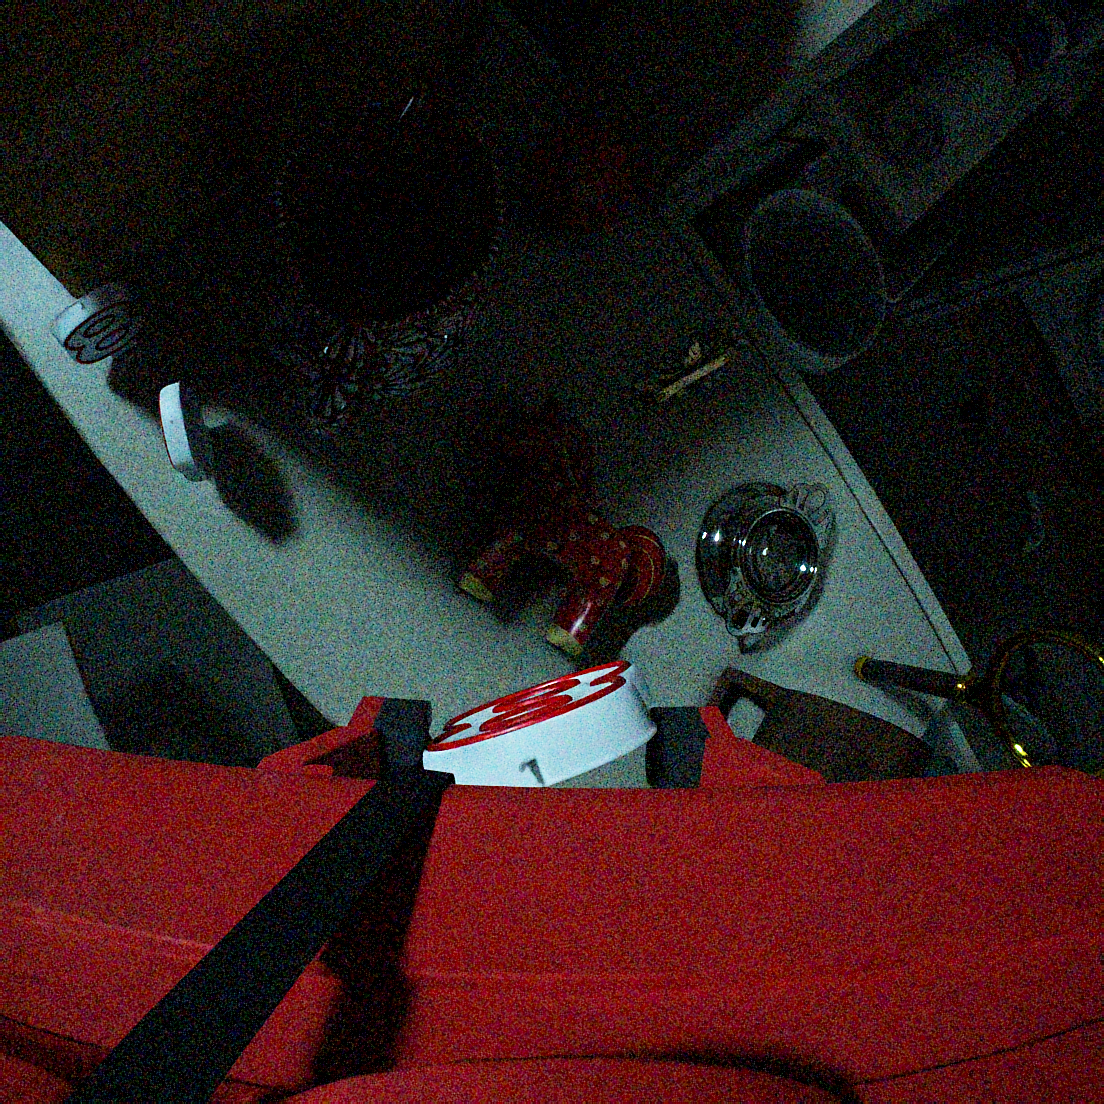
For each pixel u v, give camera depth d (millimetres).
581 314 450
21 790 79
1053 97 772
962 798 91
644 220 465
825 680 519
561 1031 57
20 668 464
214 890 68
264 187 381
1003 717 399
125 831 75
